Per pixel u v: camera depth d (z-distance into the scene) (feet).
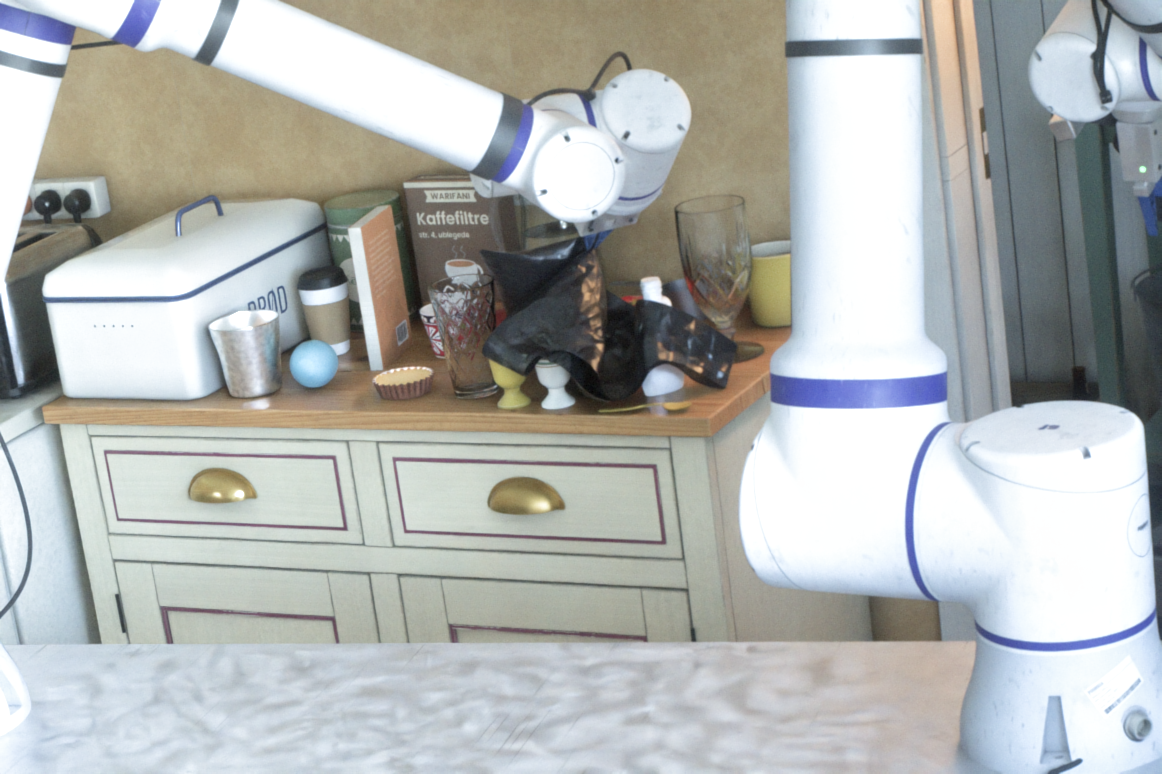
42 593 13.095
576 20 12.261
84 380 12.749
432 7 12.631
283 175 13.408
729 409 11.104
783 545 8.604
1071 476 7.969
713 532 11.184
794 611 11.817
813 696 9.105
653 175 10.537
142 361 12.521
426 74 9.867
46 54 10.073
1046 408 8.342
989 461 8.082
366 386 12.182
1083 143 15.552
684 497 11.199
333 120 13.141
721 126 12.068
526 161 9.949
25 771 9.734
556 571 11.663
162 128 13.690
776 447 8.614
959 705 8.833
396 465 11.902
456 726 9.416
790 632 11.797
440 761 9.181
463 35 12.598
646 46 12.123
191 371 12.407
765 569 8.716
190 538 12.671
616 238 12.555
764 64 11.849
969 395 11.889
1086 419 8.191
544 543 11.645
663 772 8.792
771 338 11.782
